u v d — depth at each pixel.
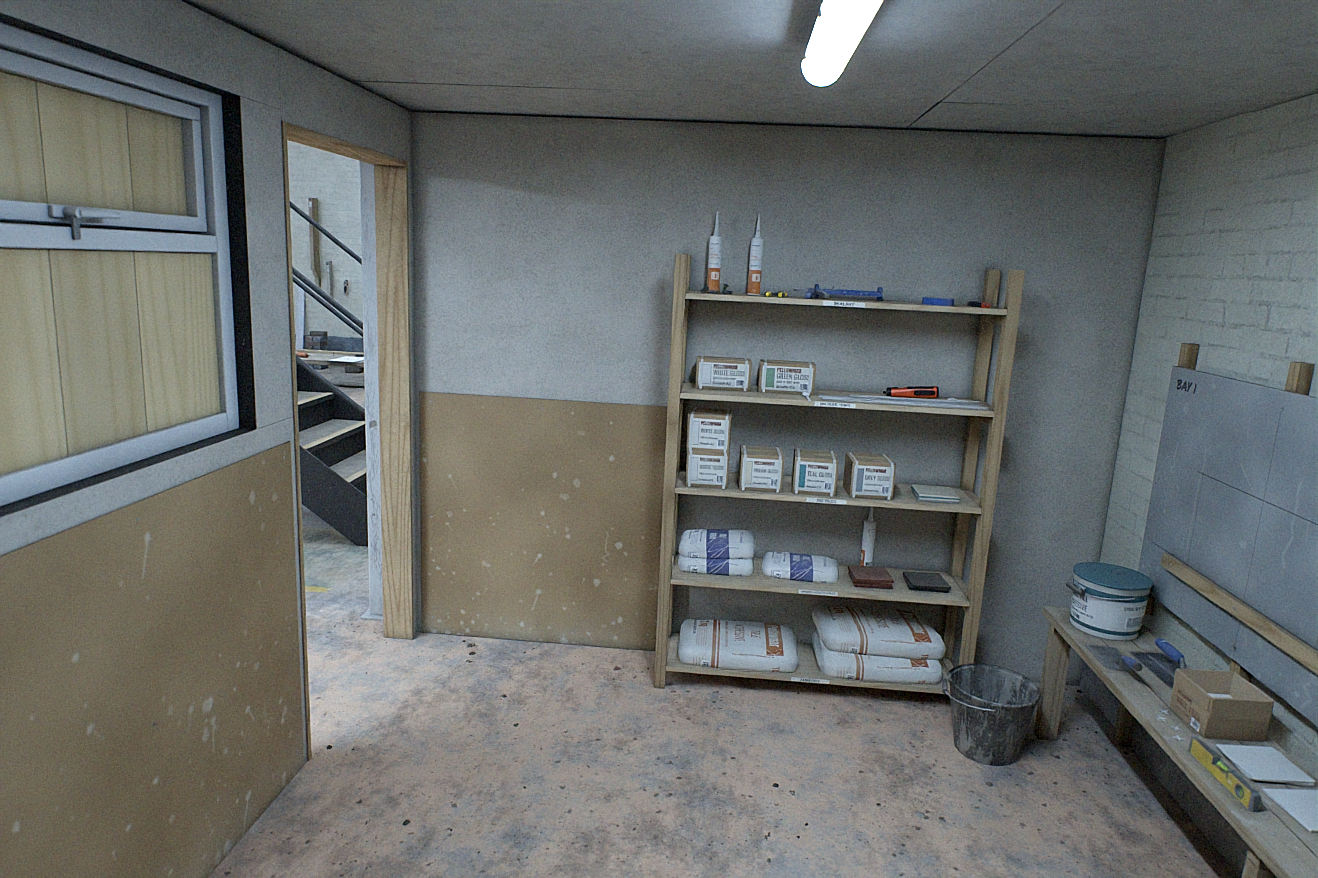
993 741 2.904
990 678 3.132
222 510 2.204
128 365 1.926
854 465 3.157
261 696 2.456
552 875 2.318
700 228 3.313
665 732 3.050
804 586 3.260
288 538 2.555
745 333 3.379
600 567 3.619
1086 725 3.239
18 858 1.610
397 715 3.077
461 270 3.423
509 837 2.461
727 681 3.447
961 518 3.405
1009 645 3.543
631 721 3.112
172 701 2.047
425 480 3.607
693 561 3.309
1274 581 2.292
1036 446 3.371
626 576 3.618
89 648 1.761
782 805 2.668
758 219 3.210
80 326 1.776
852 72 2.338
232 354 2.298
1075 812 2.704
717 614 3.623
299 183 11.510
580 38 2.123
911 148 3.191
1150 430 3.104
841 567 3.488
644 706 3.222
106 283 1.842
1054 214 3.195
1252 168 2.588
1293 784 2.049
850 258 3.288
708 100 2.842
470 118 3.303
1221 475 2.564
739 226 3.299
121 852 1.899
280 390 2.465
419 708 3.131
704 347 3.403
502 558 3.648
